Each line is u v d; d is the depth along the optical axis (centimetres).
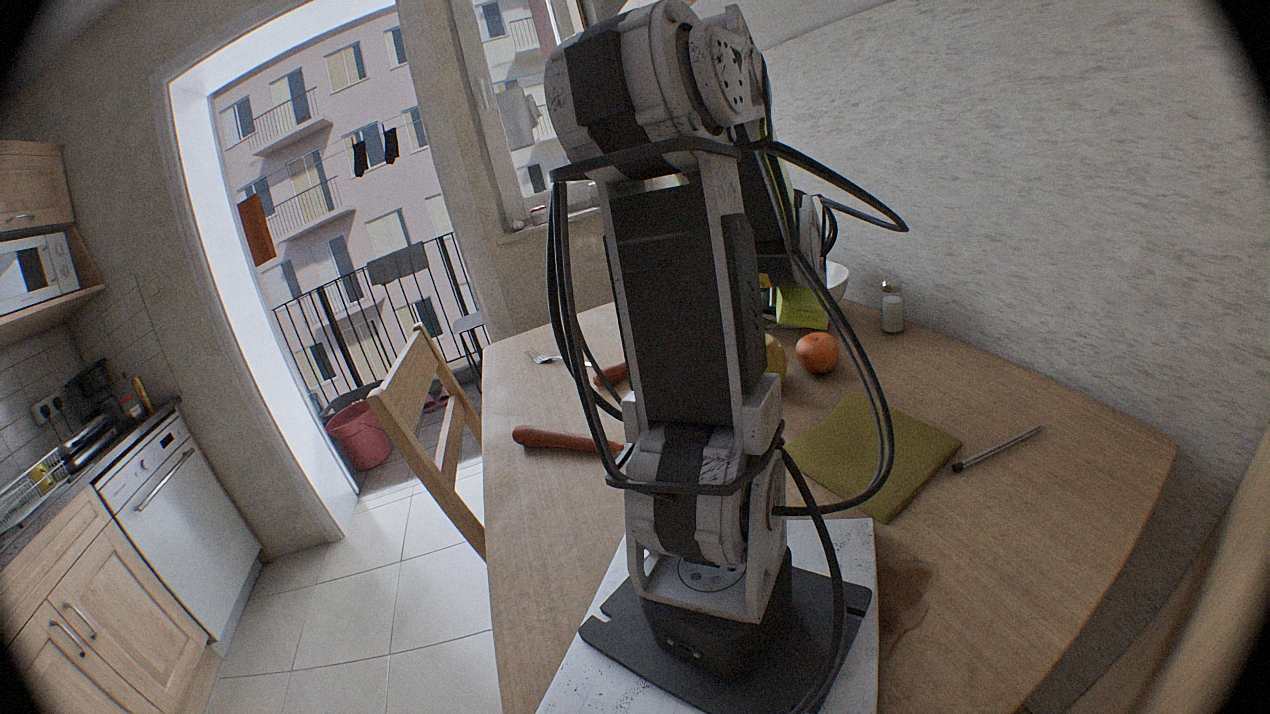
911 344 58.7
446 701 92.0
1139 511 20.4
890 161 59.0
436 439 236.3
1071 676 37.2
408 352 77.3
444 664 103.9
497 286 156.7
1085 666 34.7
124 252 98.5
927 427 40.9
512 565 40.6
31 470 49.1
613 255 20.7
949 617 23.3
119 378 109.2
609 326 97.8
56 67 53.4
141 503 84.2
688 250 18.8
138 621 65.8
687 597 23.4
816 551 31.8
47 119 59.5
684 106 15.0
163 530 93.8
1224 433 17.4
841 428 45.8
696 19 16.6
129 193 92.7
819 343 56.8
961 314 55.9
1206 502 19.2
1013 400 40.3
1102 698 21.5
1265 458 10.4
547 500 49.1
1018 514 27.8
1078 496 25.7
